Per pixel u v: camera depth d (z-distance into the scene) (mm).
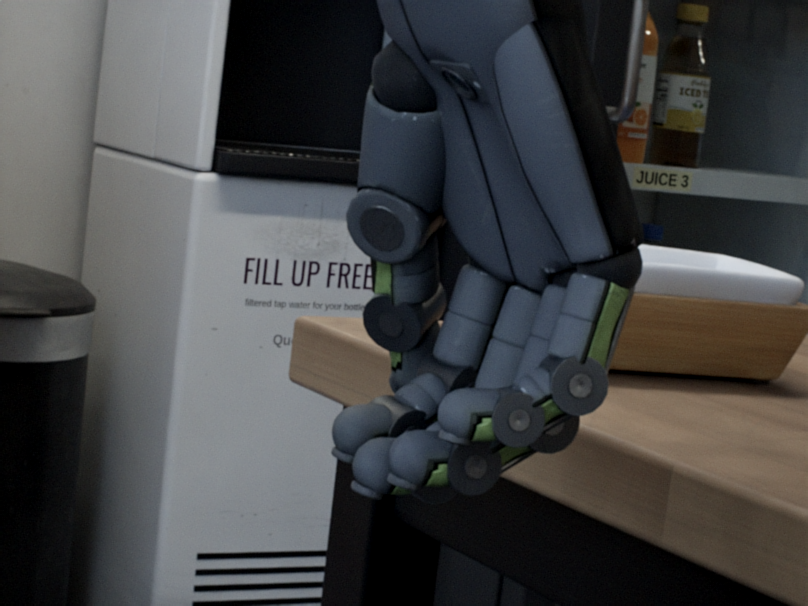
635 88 2217
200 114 2292
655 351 860
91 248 2570
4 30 2527
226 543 2395
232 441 2376
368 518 903
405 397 544
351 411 537
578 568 779
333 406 2437
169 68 2373
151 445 2380
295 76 2483
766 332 870
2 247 2577
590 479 724
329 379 897
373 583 907
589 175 478
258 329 2368
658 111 2507
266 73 2462
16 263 2401
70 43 2575
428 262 550
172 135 2358
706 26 2889
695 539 670
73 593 2590
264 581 2431
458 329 546
